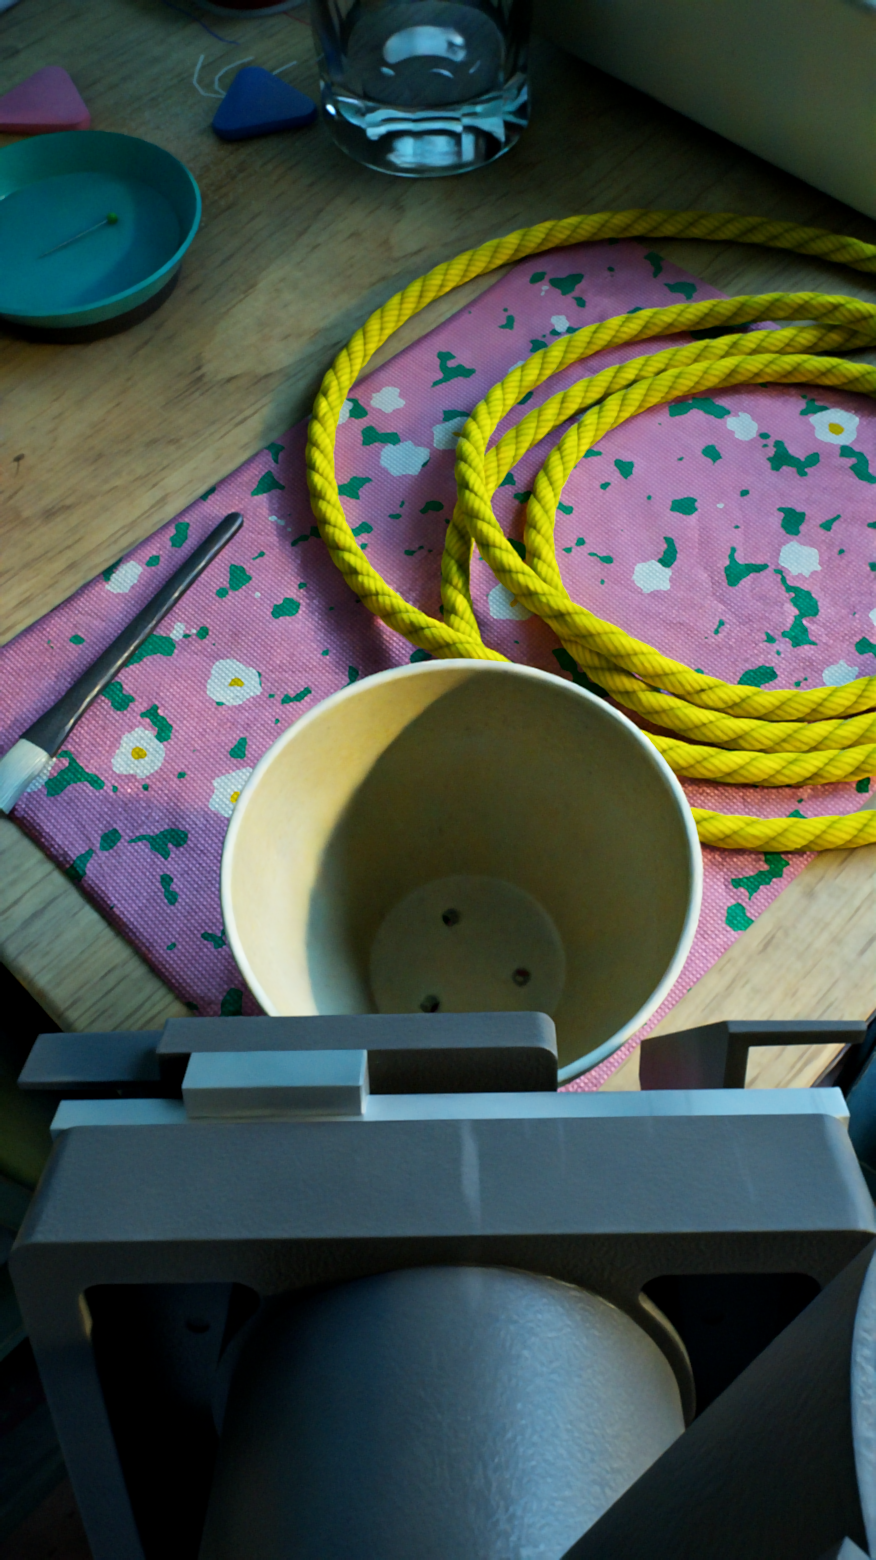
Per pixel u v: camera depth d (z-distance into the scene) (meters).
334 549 0.373
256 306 0.434
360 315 0.431
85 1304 0.145
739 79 0.436
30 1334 0.145
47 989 0.318
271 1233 0.138
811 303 0.407
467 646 0.342
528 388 0.405
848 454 0.396
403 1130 0.152
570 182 0.462
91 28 0.514
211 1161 0.148
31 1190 0.519
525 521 0.386
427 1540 0.112
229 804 0.341
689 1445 0.060
